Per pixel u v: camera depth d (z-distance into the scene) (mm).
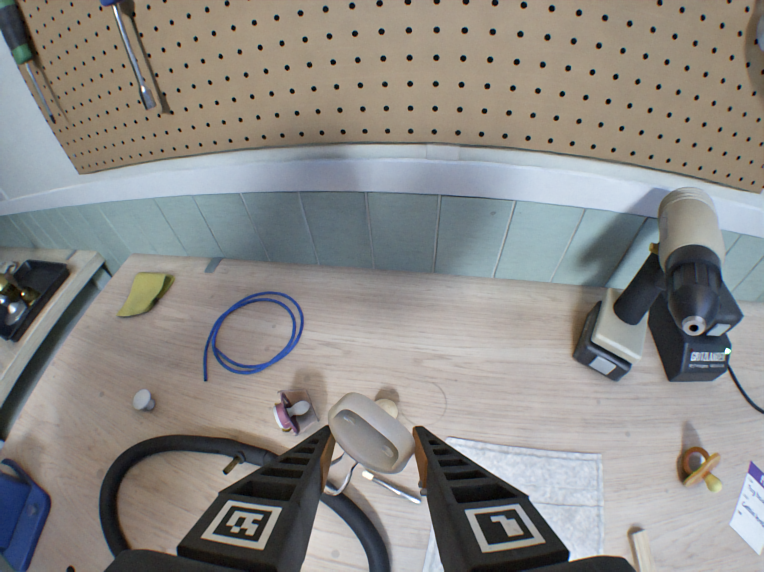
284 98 295
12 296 542
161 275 513
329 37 241
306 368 395
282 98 295
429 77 257
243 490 75
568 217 360
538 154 312
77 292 593
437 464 94
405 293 467
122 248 610
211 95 299
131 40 247
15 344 452
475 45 226
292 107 302
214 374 396
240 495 69
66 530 237
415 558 238
